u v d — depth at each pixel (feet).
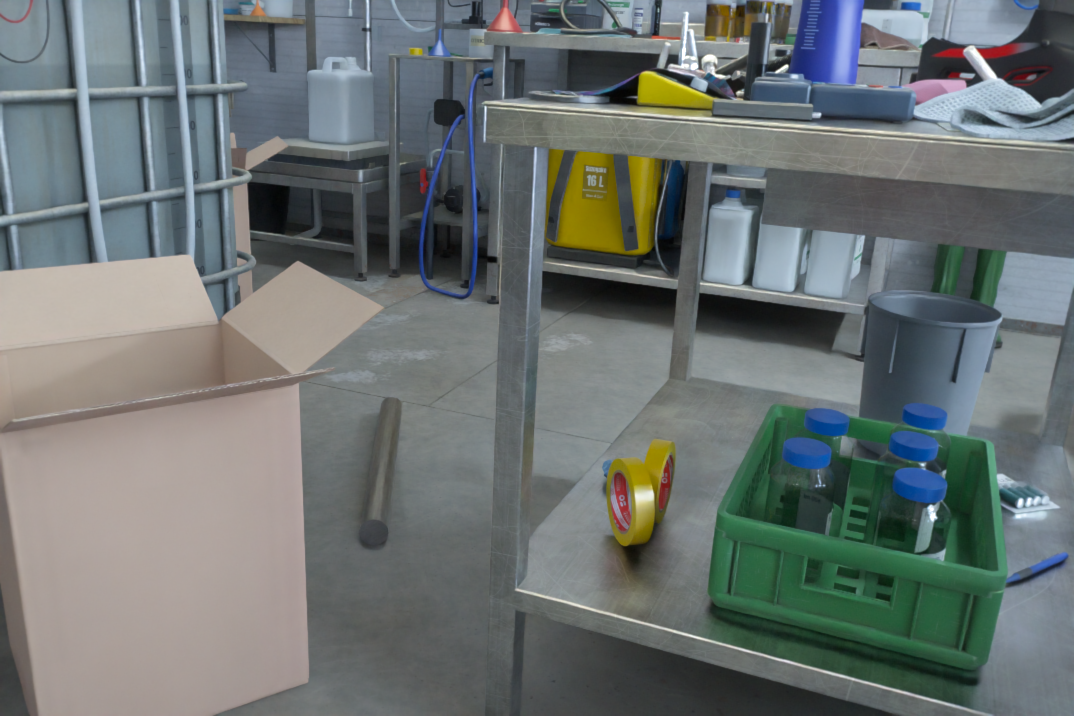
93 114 5.672
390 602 5.015
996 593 3.186
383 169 11.465
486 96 12.341
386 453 6.395
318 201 13.301
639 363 8.983
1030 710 3.136
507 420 3.486
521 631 3.828
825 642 3.445
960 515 4.372
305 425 7.202
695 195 5.713
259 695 4.228
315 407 7.554
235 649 4.090
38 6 5.216
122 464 3.579
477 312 10.388
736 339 9.879
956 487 4.400
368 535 5.545
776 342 9.844
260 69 13.515
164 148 6.239
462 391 8.051
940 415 4.048
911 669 3.316
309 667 4.473
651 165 9.910
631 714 4.265
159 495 3.697
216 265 6.890
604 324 10.177
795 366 9.119
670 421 5.409
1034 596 3.810
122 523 3.645
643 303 11.083
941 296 5.264
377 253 12.931
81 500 3.531
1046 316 10.572
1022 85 4.382
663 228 10.337
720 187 11.532
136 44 5.836
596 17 10.601
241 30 12.684
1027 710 3.135
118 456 3.562
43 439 3.391
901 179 2.704
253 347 4.291
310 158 11.612
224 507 3.868
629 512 4.145
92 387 4.384
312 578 5.199
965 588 3.218
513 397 3.449
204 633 3.982
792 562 3.455
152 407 3.533
